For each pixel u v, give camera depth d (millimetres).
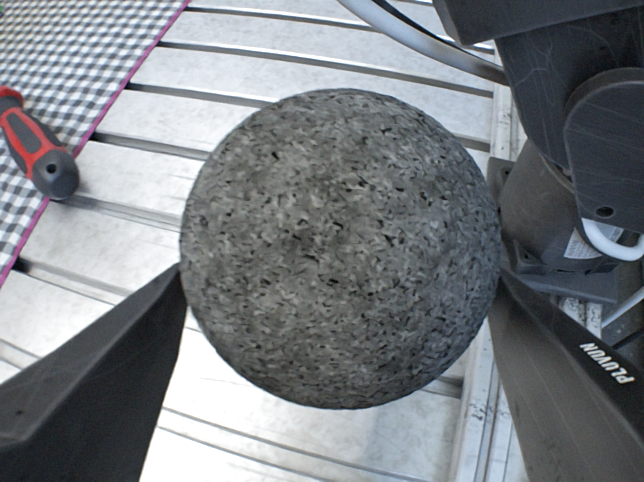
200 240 80
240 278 73
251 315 74
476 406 177
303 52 318
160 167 270
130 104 299
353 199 70
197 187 85
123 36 340
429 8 345
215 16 347
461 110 286
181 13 352
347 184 70
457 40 105
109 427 72
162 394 92
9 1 395
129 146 296
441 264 72
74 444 63
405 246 70
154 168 270
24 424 55
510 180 195
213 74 310
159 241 244
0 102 271
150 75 313
